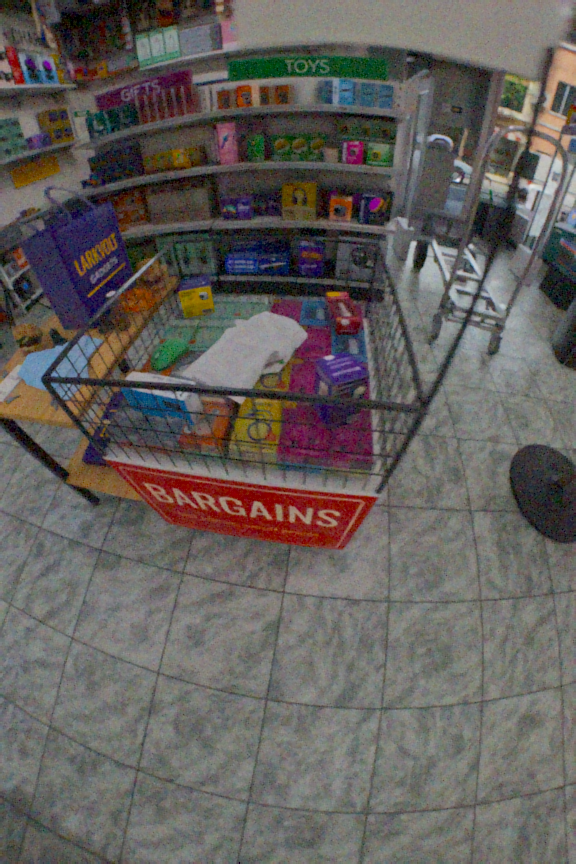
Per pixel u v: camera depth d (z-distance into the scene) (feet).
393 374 4.643
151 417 1.874
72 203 6.991
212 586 2.826
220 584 2.839
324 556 2.996
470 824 1.096
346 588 2.772
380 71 3.068
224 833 1.249
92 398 1.782
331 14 0.266
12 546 2.969
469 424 3.976
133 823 1.228
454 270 4.202
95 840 1.055
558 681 1.778
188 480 1.953
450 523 3.110
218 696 2.136
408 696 2.036
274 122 4.119
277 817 1.364
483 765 1.445
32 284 7.317
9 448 3.964
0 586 2.620
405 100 6.721
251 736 1.892
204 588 2.811
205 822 1.311
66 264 1.762
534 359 4.910
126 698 2.052
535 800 1.081
